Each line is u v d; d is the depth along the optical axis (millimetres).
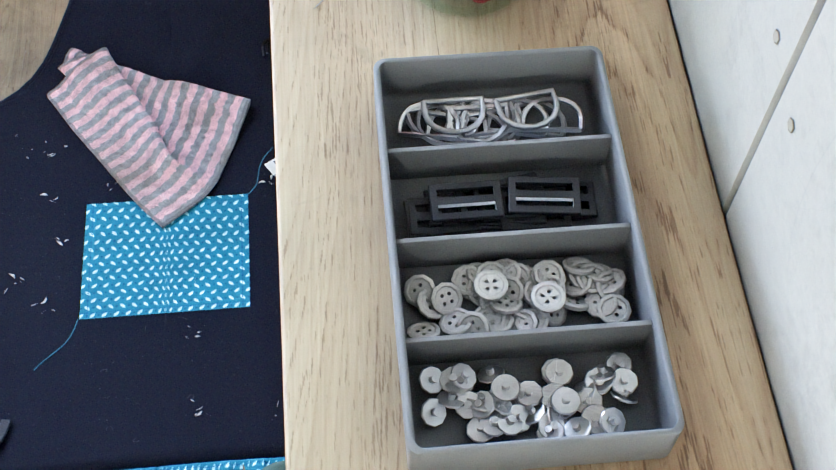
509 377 482
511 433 476
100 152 1473
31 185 1451
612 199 542
